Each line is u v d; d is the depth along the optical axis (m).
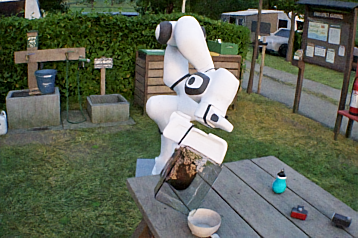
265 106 5.154
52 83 3.641
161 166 1.424
